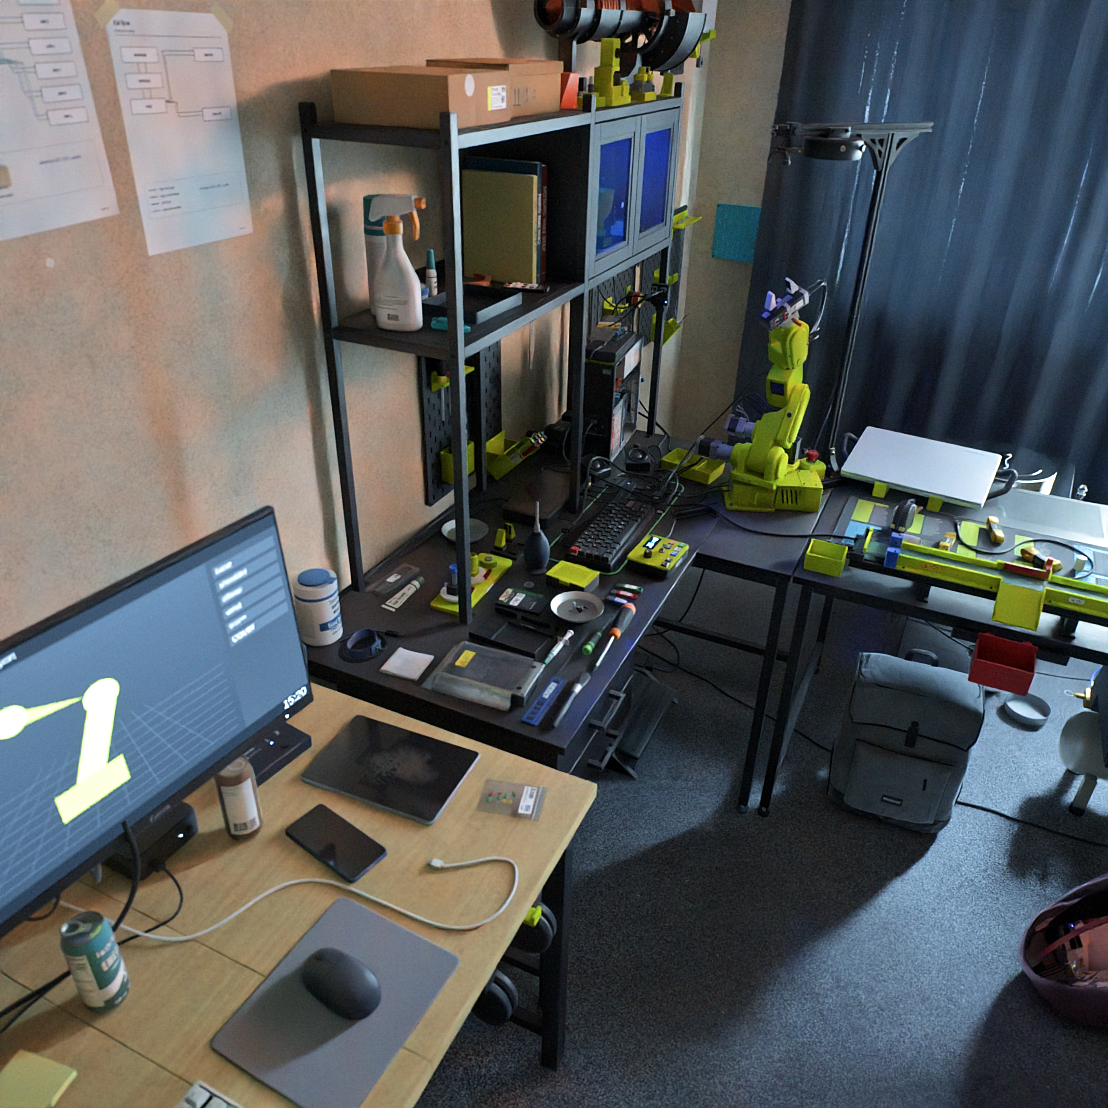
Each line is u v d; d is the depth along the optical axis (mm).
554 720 1525
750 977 1955
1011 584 1826
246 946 1156
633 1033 1840
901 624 2849
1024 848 2283
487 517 2169
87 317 1187
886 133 1993
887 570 1912
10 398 1116
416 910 1208
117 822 1069
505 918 1201
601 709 1730
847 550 2004
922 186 2973
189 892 1225
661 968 1969
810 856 2245
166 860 1266
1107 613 1763
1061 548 2097
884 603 1907
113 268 1205
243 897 1220
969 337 3143
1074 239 2837
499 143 1851
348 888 1232
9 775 938
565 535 2093
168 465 1373
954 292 3060
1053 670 2927
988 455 2349
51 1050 1034
